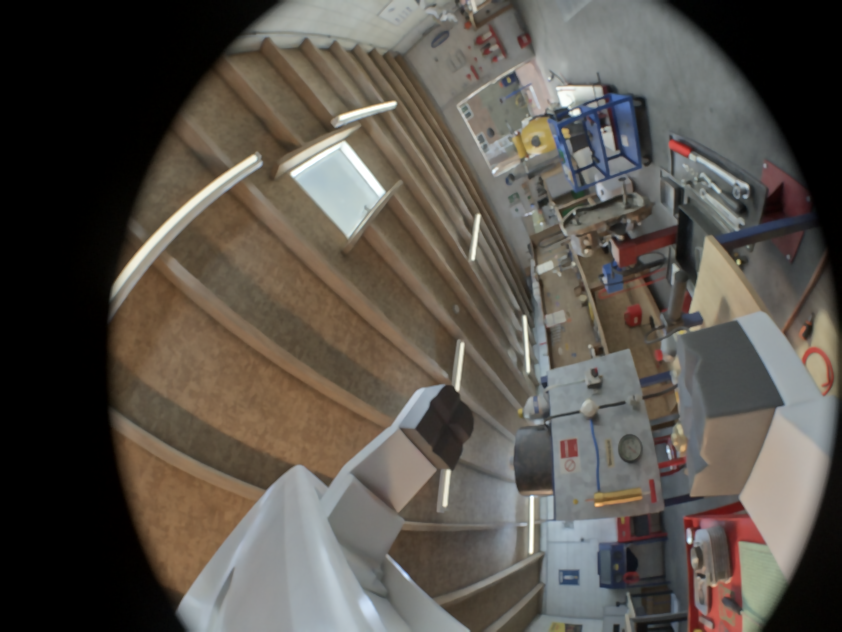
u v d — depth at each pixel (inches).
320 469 41.74
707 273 12.65
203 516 18.45
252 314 33.67
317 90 47.42
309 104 44.24
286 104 37.50
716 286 11.82
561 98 91.21
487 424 117.74
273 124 33.22
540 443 26.91
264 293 36.36
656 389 65.09
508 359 156.04
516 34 91.31
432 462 2.55
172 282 18.23
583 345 115.11
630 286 101.87
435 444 2.35
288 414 38.12
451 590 65.79
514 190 198.75
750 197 9.23
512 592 103.37
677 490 85.13
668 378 25.74
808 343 9.62
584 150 117.30
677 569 74.79
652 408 80.99
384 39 71.22
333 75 49.45
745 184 8.93
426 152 113.88
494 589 88.99
